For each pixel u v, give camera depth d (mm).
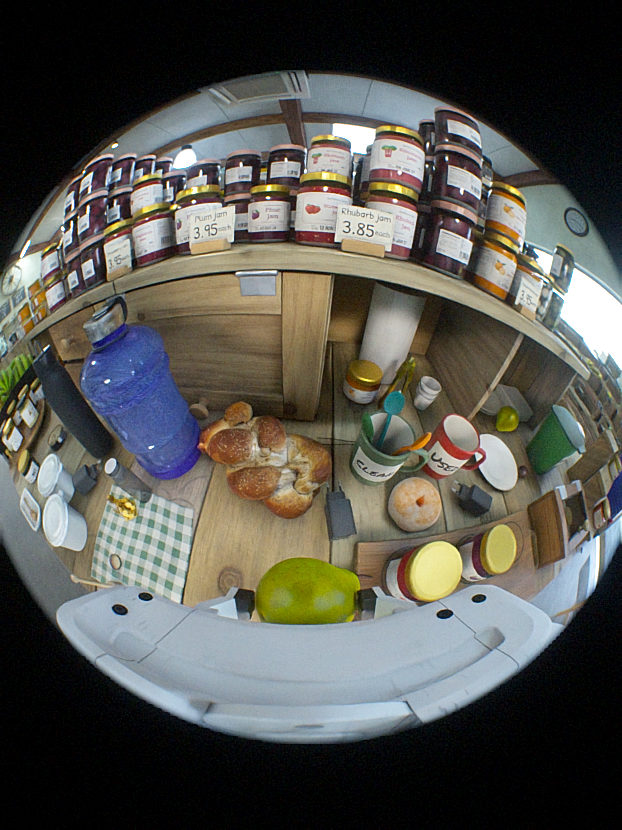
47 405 345
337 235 181
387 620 56
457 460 270
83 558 137
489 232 154
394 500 275
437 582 139
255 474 250
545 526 182
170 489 281
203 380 349
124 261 177
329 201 162
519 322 188
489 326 312
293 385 335
